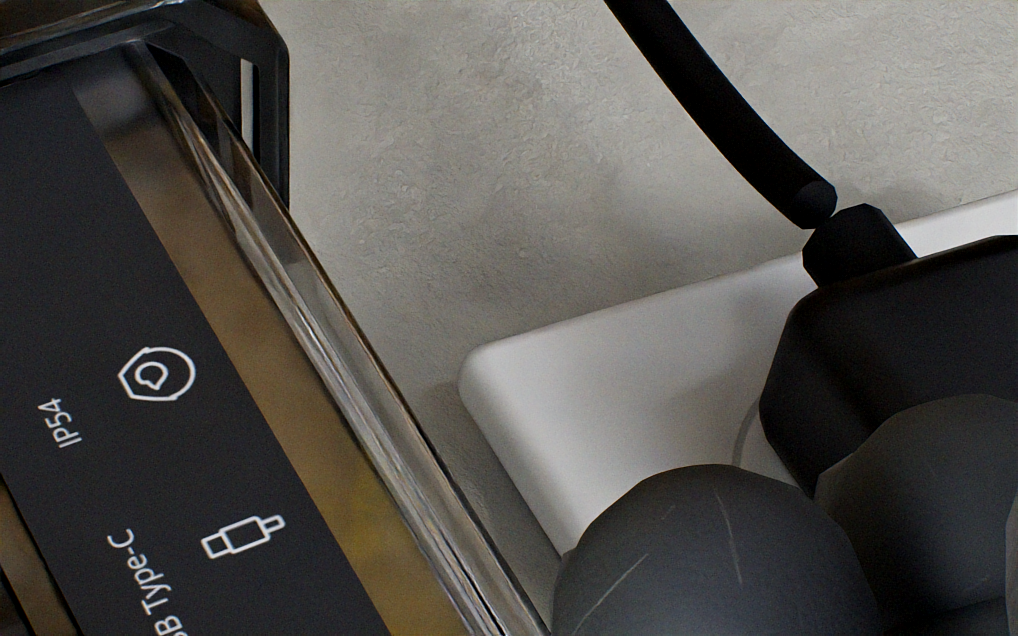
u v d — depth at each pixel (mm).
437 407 359
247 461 227
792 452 336
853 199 394
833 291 331
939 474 137
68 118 248
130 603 218
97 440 227
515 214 383
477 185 385
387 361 362
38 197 242
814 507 128
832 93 408
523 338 351
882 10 421
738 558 124
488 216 382
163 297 236
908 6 422
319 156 384
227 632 217
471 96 396
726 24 414
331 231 375
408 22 404
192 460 227
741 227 388
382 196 381
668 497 126
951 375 324
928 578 136
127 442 227
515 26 407
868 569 138
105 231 240
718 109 365
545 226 382
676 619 123
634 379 349
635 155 393
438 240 377
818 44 414
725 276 363
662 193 389
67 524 222
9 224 240
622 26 379
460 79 398
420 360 363
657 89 403
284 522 223
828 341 327
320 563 221
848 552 127
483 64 401
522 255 378
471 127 392
